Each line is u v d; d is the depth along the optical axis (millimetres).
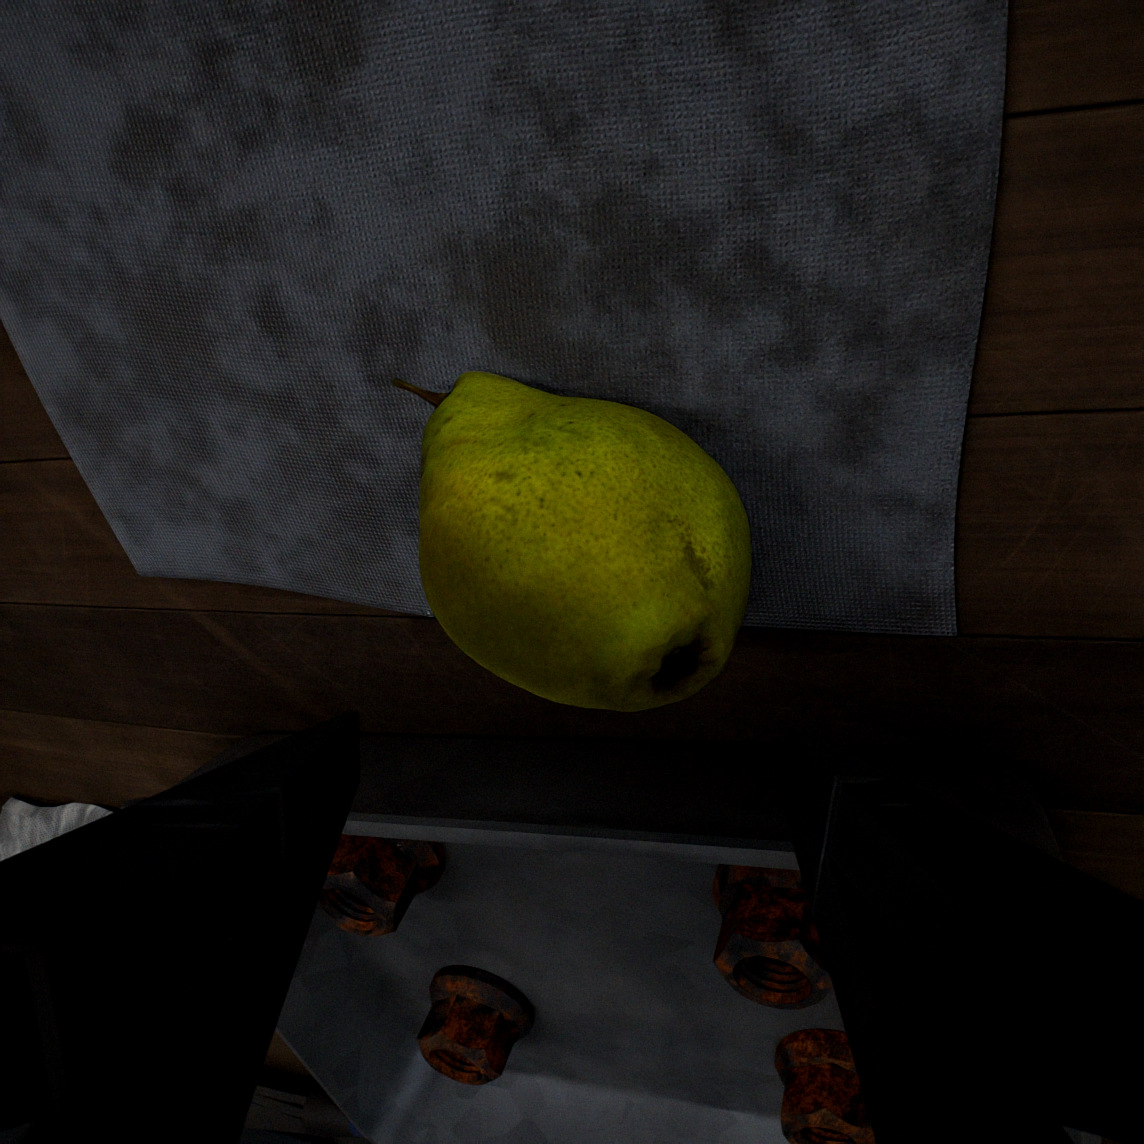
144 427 276
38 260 252
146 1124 82
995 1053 73
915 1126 86
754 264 195
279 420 259
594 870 329
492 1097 436
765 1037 358
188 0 198
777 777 255
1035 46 159
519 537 170
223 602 313
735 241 193
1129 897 81
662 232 197
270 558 291
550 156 195
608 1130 410
